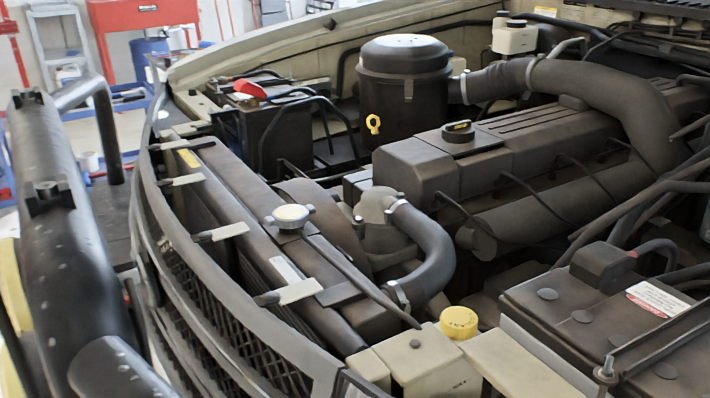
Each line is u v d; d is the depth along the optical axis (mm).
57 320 434
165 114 1341
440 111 1402
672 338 542
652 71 1515
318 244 768
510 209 929
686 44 1423
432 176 955
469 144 1032
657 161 1061
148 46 4881
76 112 2835
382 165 1041
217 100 1368
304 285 647
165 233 799
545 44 1701
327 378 529
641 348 530
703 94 1314
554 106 1215
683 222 1411
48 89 4610
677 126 1050
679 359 523
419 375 544
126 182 1591
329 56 1665
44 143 684
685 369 511
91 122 4732
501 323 640
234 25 5637
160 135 1180
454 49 1899
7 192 3047
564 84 1194
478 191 1022
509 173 977
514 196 1023
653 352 514
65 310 435
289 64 1609
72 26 4912
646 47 1418
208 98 1525
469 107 1929
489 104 1569
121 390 393
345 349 580
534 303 604
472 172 994
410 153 1000
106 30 4592
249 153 1310
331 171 1421
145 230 897
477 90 1355
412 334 594
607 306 595
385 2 1760
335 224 869
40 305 440
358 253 854
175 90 1463
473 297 1033
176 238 763
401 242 911
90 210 559
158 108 1327
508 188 1053
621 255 630
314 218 869
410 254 930
